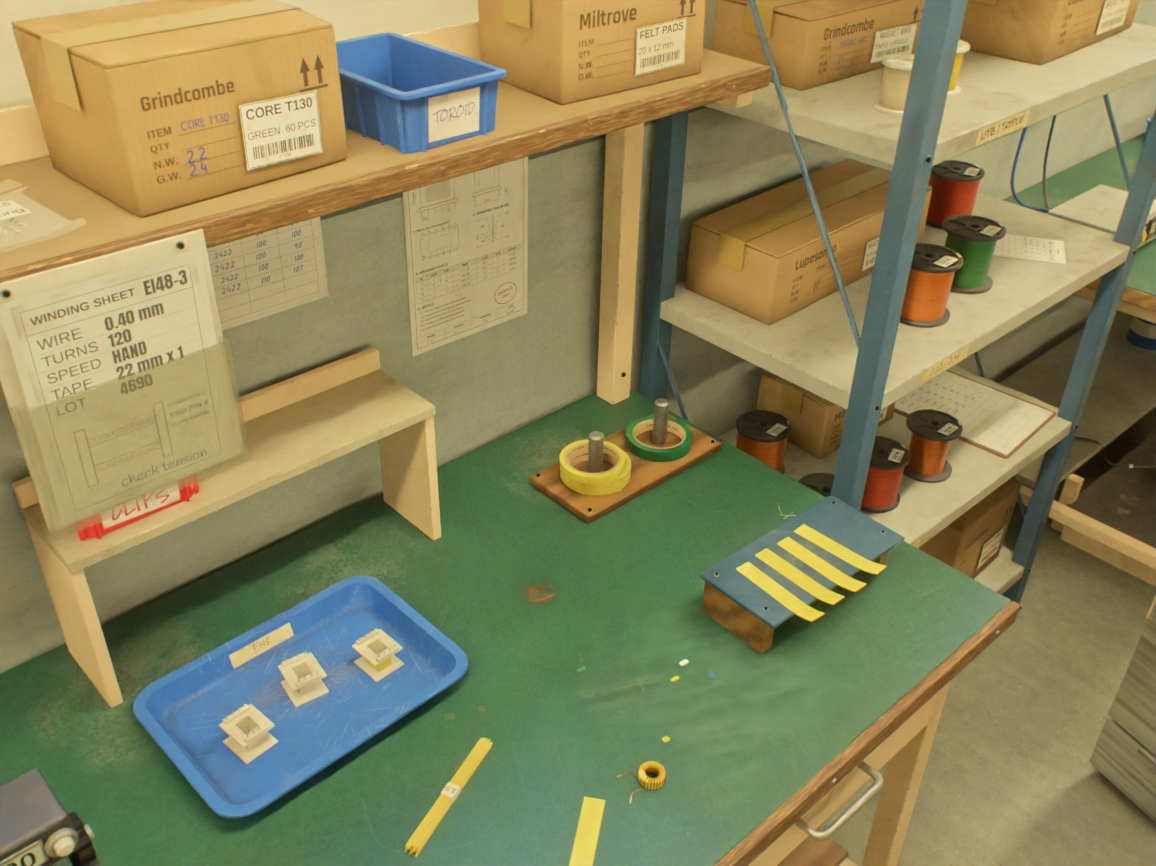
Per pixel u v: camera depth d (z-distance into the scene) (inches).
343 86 43.61
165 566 54.59
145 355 36.44
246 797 44.70
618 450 62.77
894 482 75.29
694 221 68.83
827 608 54.83
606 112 47.16
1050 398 114.55
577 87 47.90
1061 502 105.30
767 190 76.15
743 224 68.31
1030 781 82.71
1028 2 63.70
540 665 51.19
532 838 43.42
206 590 55.07
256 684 49.78
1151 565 95.01
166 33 36.81
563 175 61.96
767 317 67.07
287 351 54.09
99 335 34.97
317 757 46.43
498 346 64.25
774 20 59.36
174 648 51.69
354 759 46.48
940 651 52.49
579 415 69.27
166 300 36.01
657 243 67.75
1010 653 93.84
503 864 42.43
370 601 53.87
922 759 62.48
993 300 70.69
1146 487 107.14
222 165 37.90
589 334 69.52
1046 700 89.49
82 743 46.97
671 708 49.15
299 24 38.47
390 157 42.04
